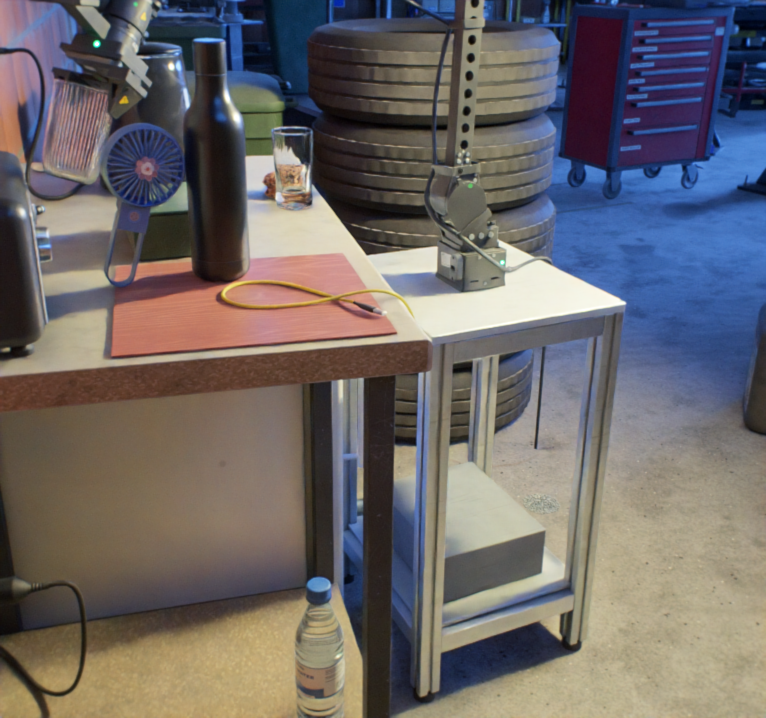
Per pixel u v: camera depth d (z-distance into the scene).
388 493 1.033
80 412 1.343
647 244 4.362
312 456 1.429
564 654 1.806
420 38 2.157
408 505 1.821
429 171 2.236
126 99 1.213
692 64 4.994
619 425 2.681
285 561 1.528
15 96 2.418
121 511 1.420
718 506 2.297
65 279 1.112
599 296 1.569
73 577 1.443
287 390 1.410
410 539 1.771
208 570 1.498
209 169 1.038
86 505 1.402
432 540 1.548
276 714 1.256
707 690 1.729
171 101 1.478
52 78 3.439
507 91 2.215
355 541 1.900
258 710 1.262
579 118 5.169
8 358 0.897
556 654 1.806
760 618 1.917
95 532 1.422
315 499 1.444
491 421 2.002
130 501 1.417
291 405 1.421
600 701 1.697
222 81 1.026
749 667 1.787
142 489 1.414
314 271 1.142
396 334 0.964
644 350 3.192
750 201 5.129
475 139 2.232
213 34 5.044
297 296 1.058
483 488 1.883
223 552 1.492
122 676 1.319
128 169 1.024
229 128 1.029
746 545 2.149
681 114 5.081
